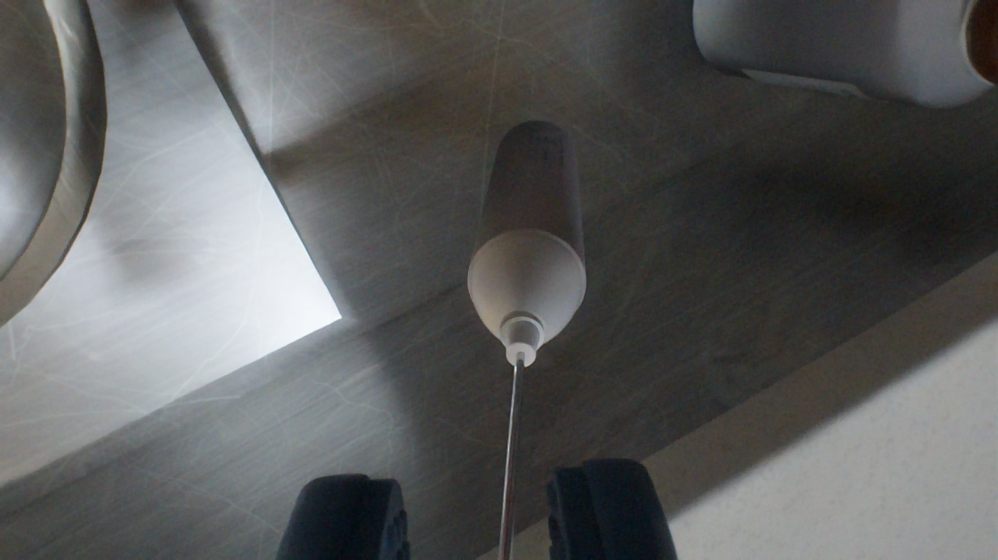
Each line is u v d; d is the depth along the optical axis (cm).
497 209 21.2
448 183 38.6
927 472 24.3
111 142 17.9
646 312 32.4
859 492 23.4
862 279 29.3
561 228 19.9
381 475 29.1
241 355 20.5
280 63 34.1
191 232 19.1
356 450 31.0
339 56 34.9
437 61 36.5
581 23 38.4
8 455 19.2
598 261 37.6
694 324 30.5
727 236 35.5
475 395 31.4
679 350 29.4
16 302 17.9
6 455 19.2
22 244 17.4
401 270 39.2
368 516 7.9
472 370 33.1
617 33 39.3
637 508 7.7
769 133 43.6
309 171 36.0
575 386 29.7
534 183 22.3
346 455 31.0
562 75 38.9
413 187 38.0
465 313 37.7
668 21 40.0
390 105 36.4
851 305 28.2
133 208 18.5
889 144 37.7
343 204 37.1
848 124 41.1
